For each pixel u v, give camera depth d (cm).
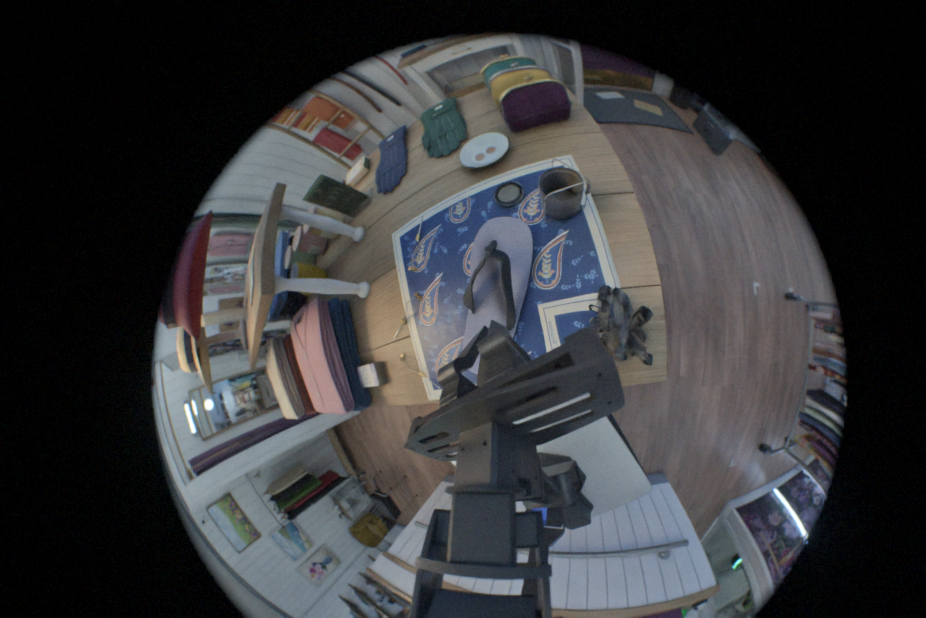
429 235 28.2
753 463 65.7
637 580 43.5
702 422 81.2
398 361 38.4
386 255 32.0
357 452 217.8
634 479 39.1
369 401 44.7
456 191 24.2
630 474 39.1
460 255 27.9
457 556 5.3
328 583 123.6
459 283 29.4
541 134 16.2
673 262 65.8
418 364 36.8
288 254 31.0
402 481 195.0
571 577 57.1
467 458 8.6
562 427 9.7
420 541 89.5
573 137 15.1
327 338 33.6
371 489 245.6
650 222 63.0
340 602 103.9
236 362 97.1
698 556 36.8
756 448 63.6
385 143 20.9
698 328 70.5
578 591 49.3
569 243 22.6
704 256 56.6
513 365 9.3
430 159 22.6
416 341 35.4
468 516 6.5
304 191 71.1
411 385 39.1
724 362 67.7
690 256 60.5
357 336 41.2
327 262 38.8
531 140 17.3
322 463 201.2
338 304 36.0
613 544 66.7
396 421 161.7
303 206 87.1
